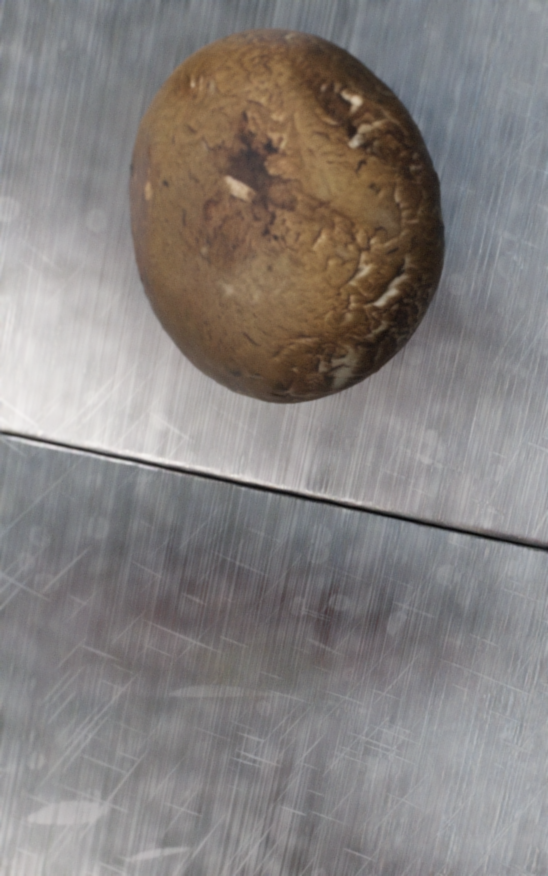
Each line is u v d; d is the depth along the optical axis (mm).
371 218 182
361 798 244
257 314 187
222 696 235
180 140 183
